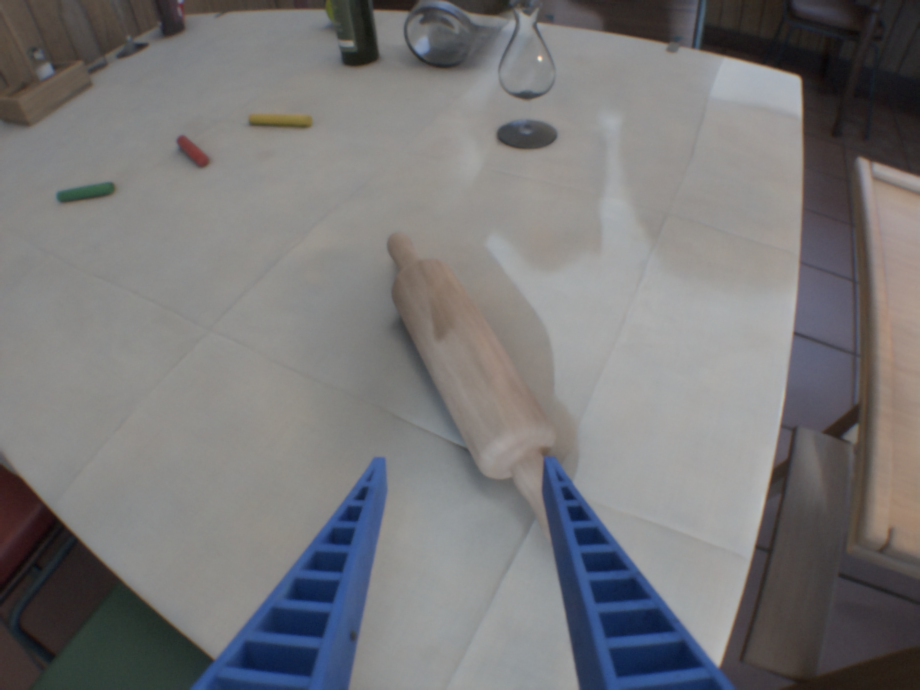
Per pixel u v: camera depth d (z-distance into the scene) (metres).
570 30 0.713
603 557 0.138
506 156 0.488
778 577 0.581
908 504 0.254
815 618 0.538
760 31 2.404
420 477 0.287
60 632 0.902
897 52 2.082
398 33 0.749
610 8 0.949
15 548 0.575
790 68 2.406
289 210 0.460
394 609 0.241
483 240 0.411
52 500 0.288
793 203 0.419
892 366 0.319
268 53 0.754
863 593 0.833
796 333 1.272
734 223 0.404
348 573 0.130
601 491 0.272
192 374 0.347
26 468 0.303
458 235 0.417
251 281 0.403
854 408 0.686
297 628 0.119
